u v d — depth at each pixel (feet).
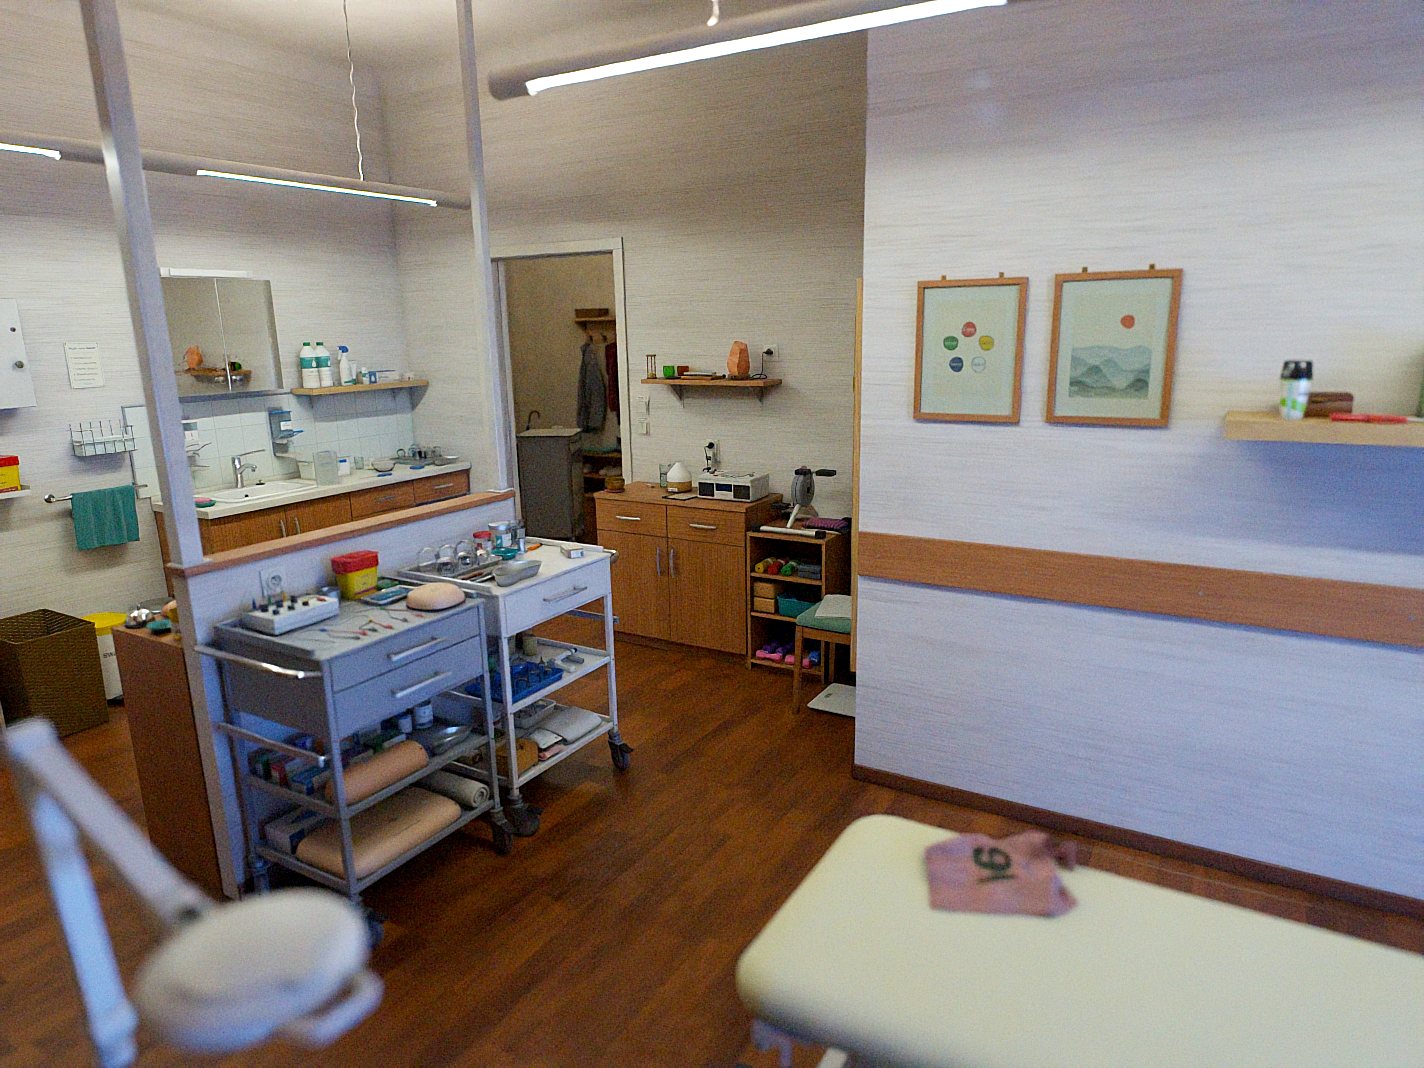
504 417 18.682
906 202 9.501
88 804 3.133
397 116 18.022
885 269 9.762
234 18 14.410
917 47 9.124
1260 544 8.516
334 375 17.860
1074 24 8.390
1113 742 9.594
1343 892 8.740
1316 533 8.270
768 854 9.713
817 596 15.033
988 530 9.793
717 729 12.713
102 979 3.416
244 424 16.346
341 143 17.468
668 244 15.529
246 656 8.305
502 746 10.404
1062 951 4.957
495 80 7.699
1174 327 8.444
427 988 7.844
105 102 7.395
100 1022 3.396
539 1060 7.053
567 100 15.945
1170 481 8.790
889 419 10.093
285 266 16.740
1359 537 8.111
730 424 15.657
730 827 10.246
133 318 7.849
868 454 10.306
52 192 13.452
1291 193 7.836
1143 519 8.985
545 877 9.387
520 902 8.988
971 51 8.880
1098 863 9.439
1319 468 8.154
